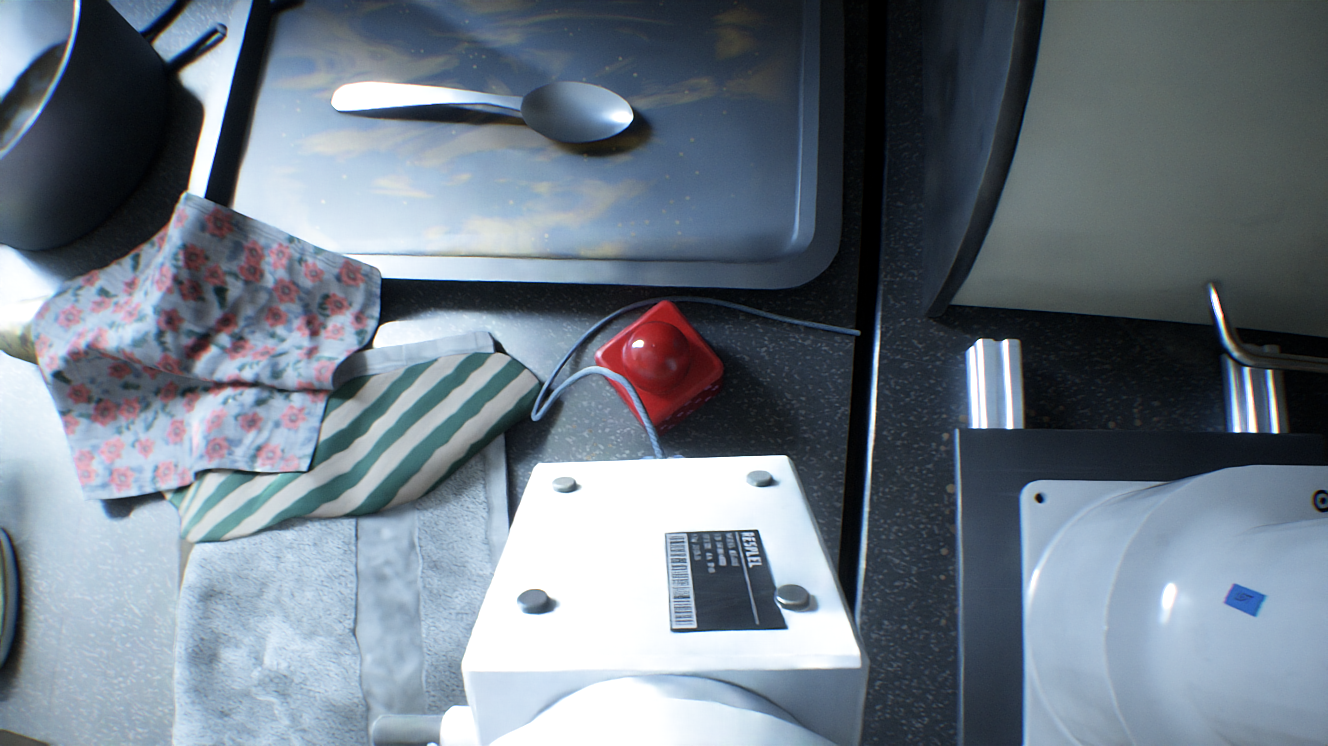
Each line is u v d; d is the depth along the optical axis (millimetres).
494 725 126
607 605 133
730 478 176
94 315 422
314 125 449
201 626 370
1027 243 309
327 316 426
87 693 417
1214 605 216
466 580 383
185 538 390
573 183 413
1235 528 238
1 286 479
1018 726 311
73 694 418
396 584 371
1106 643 244
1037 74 257
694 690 114
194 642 367
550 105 418
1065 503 318
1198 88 245
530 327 407
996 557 324
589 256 403
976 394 355
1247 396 322
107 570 427
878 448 366
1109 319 357
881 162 396
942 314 372
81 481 422
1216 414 341
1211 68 240
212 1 488
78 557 432
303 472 389
